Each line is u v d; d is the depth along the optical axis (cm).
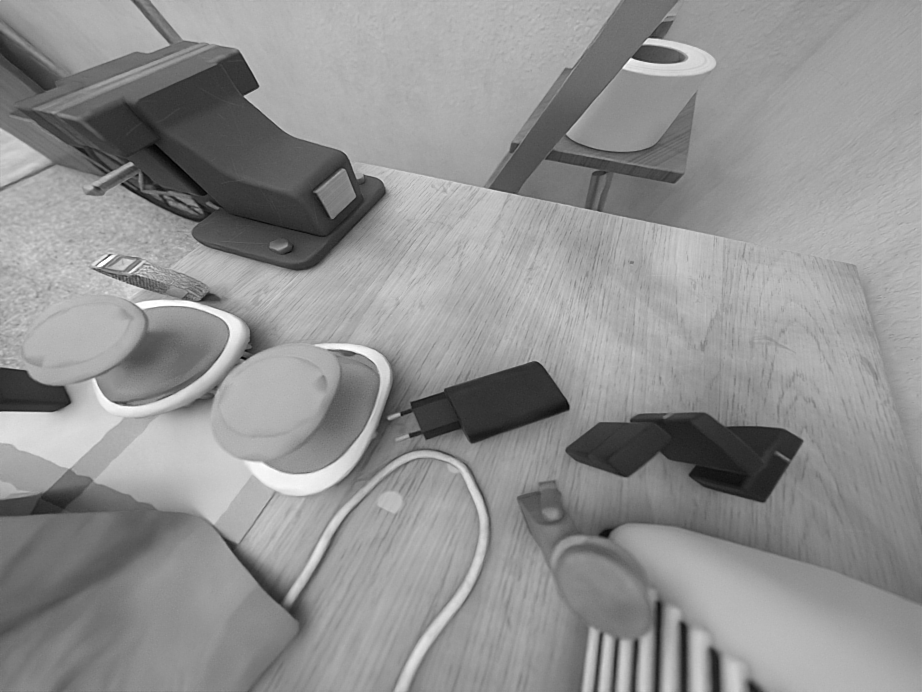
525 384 17.0
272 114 101.0
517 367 17.9
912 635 7.0
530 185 95.7
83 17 88.4
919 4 36.0
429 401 17.7
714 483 16.2
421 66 72.5
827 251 32.4
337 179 23.5
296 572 15.4
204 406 19.7
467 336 22.8
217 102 20.6
